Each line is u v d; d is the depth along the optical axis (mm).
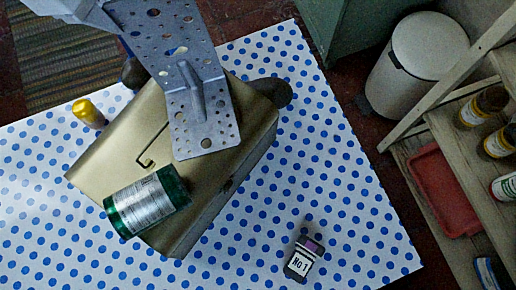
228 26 1874
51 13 351
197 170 655
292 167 833
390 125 1747
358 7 1391
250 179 824
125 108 692
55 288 760
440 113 1257
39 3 342
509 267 1128
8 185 814
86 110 769
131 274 769
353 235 795
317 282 769
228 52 907
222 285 765
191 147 507
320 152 843
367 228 799
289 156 839
